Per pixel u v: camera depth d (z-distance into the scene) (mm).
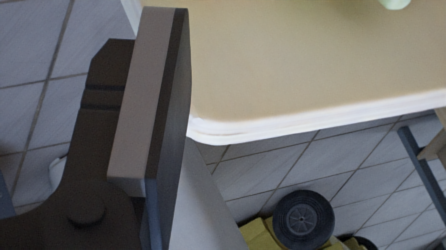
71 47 2216
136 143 150
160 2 224
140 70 159
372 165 3594
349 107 229
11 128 2418
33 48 2164
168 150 157
